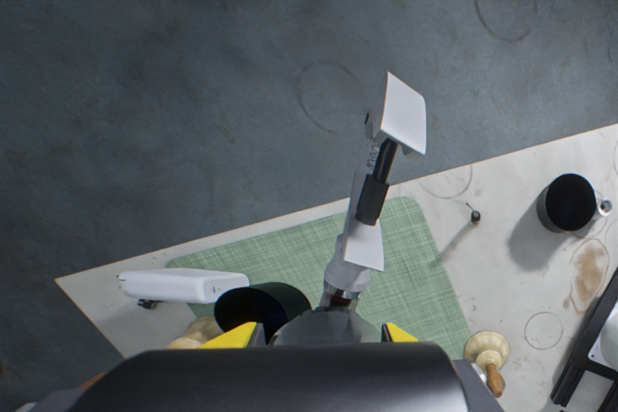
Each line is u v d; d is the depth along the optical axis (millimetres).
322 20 863
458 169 420
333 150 959
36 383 964
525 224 464
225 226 954
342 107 932
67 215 864
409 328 468
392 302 451
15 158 808
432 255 444
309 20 857
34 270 883
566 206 468
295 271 410
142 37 795
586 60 1045
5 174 812
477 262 464
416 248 436
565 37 1010
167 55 815
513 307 499
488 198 440
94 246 897
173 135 864
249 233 388
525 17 969
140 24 787
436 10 914
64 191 848
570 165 453
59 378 974
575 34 1014
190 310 398
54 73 779
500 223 455
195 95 850
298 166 951
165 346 404
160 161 875
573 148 446
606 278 522
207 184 914
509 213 453
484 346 471
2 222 838
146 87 824
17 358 935
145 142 856
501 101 1024
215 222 945
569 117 1086
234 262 392
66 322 936
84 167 843
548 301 510
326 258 414
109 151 844
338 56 894
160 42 805
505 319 502
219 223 948
